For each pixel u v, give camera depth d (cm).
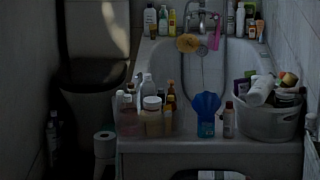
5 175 260.6
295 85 256.5
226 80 365.1
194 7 371.2
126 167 242.7
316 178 183.8
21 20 285.6
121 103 243.7
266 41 350.7
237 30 360.1
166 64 361.9
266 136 234.9
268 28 342.1
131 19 375.1
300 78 245.2
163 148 238.1
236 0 364.8
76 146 352.9
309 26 227.3
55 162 325.6
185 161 240.9
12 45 270.9
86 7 354.9
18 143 280.7
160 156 240.5
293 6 261.6
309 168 194.0
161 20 364.1
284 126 232.3
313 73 219.9
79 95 321.0
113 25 358.2
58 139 329.3
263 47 344.4
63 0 354.8
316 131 215.6
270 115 236.6
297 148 236.2
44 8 331.5
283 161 239.5
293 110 230.0
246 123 238.0
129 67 386.1
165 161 241.2
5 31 260.5
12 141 271.0
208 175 231.3
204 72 367.4
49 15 343.6
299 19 247.5
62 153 335.9
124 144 238.1
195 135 243.2
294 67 259.0
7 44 263.4
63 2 356.4
